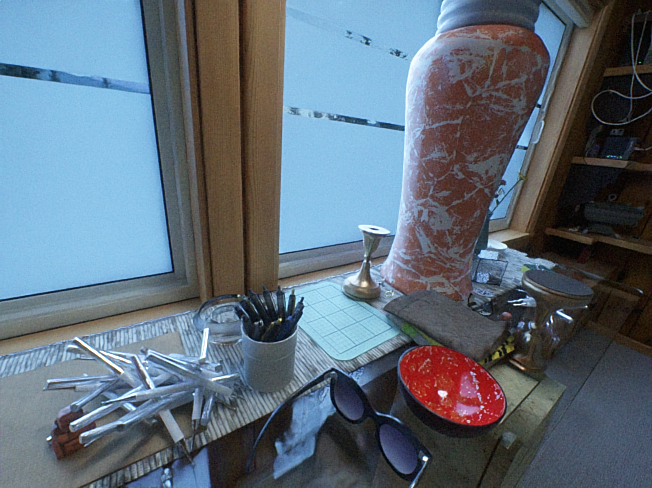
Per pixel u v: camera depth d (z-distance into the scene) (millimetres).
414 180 629
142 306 617
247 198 562
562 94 1353
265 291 408
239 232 572
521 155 1451
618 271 1817
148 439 310
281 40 504
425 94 550
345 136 824
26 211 490
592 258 1893
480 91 492
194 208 564
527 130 1394
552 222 1822
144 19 490
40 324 520
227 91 470
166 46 485
